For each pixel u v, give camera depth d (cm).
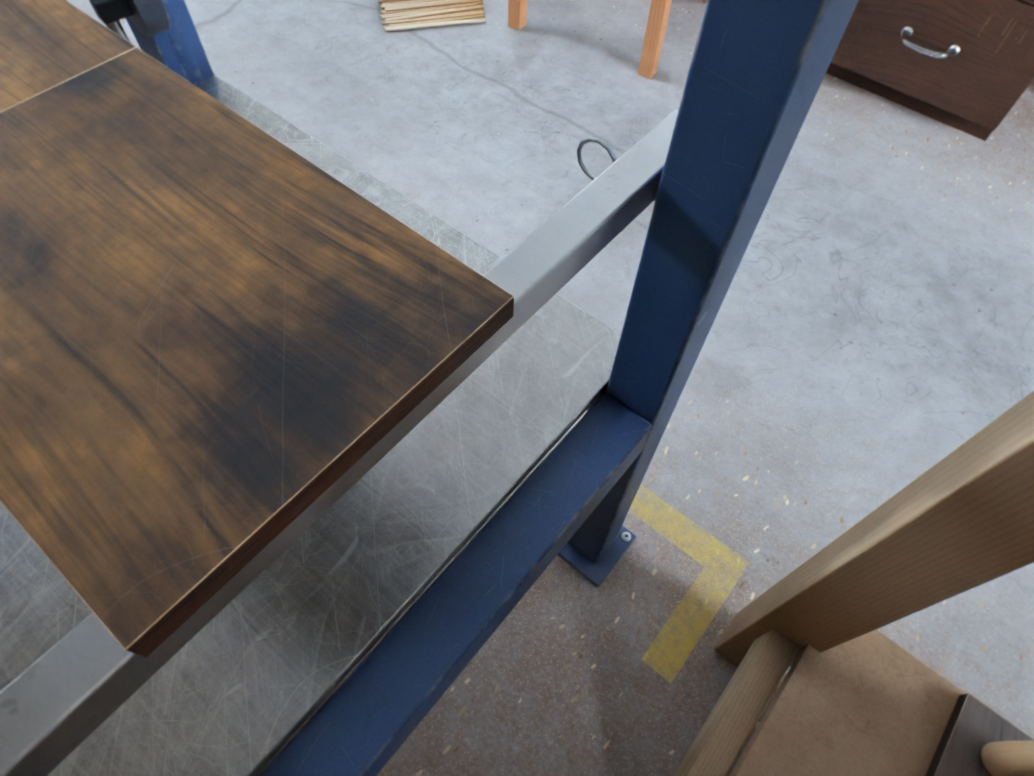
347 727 41.1
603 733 77.5
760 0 26.2
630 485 65.5
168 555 22.9
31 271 29.6
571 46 153.5
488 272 32.2
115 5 54.1
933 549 43.1
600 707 79.0
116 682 22.7
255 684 41.2
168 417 25.8
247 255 30.4
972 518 39.0
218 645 42.4
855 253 120.1
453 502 48.0
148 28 55.4
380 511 47.5
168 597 22.1
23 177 32.9
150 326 28.1
